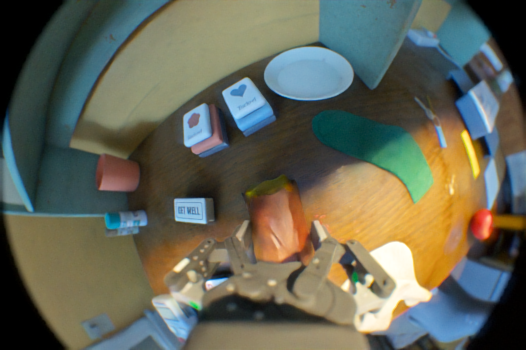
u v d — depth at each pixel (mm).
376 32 86
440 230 110
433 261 103
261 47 225
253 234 148
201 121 169
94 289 132
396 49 82
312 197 175
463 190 97
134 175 243
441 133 124
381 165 154
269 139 199
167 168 238
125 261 316
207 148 194
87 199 152
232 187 201
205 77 249
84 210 137
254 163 198
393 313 104
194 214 178
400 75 159
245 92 160
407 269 118
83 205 138
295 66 203
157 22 92
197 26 134
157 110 260
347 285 140
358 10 79
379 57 113
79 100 81
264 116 179
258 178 194
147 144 269
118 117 200
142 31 91
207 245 97
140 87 181
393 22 54
